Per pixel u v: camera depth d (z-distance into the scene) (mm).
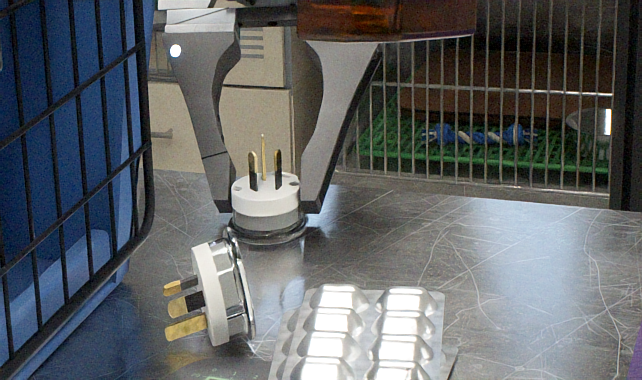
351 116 729
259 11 738
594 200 2809
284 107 3177
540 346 581
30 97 694
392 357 540
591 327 591
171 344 620
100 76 585
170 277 684
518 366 568
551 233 681
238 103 3233
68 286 631
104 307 662
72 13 563
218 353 607
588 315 601
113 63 597
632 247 657
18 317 592
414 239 693
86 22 671
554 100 3070
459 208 722
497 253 668
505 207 716
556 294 622
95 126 678
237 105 3236
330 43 716
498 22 3500
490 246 676
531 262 655
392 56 3473
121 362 610
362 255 683
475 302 624
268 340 613
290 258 689
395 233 702
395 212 726
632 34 926
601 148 2850
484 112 3115
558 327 594
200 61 733
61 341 629
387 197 746
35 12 684
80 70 677
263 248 704
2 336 580
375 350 544
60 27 678
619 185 955
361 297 586
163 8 752
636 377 475
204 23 739
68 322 637
